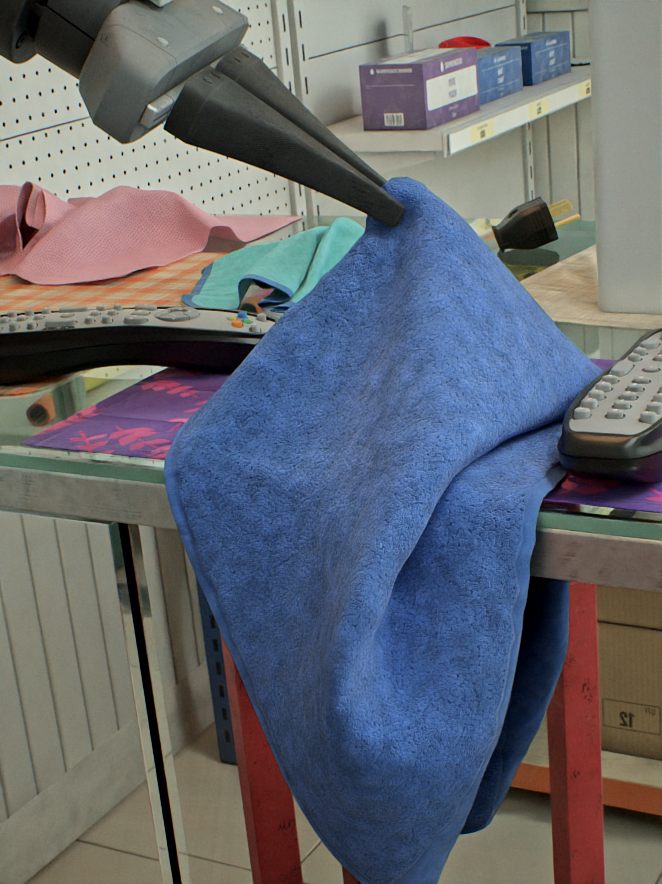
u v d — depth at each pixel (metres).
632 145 0.971
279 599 0.782
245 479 0.784
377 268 0.783
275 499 0.777
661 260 0.989
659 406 0.722
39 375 0.967
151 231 1.297
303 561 0.769
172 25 0.751
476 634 0.724
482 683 0.726
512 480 0.725
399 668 0.742
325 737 0.737
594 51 0.960
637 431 0.708
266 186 2.440
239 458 0.788
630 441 0.699
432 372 0.733
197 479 0.797
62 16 0.745
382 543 0.710
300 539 0.770
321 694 0.732
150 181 2.178
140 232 1.293
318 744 0.747
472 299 0.754
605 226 0.997
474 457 0.728
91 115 0.725
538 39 2.850
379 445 0.737
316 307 0.792
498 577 0.719
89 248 1.267
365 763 0.727
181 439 0.813
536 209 1.189
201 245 1.297
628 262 1.000
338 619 0.718
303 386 0.788
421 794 0.736
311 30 2.508
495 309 0.759
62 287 1.217
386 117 2.462
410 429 0.724
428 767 0.730
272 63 2.418
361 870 0.783
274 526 0.779
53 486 0.851
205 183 2.295
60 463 0.842
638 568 0.704
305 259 1.128
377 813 0.747
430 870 0.773
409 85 2.425
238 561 0.794
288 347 0.793
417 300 0.753
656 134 0.962
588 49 3.201
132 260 1.274
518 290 0.781
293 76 2.457
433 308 0.748
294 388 0.789
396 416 0.734
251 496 0.782
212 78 0.747
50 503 0.856
